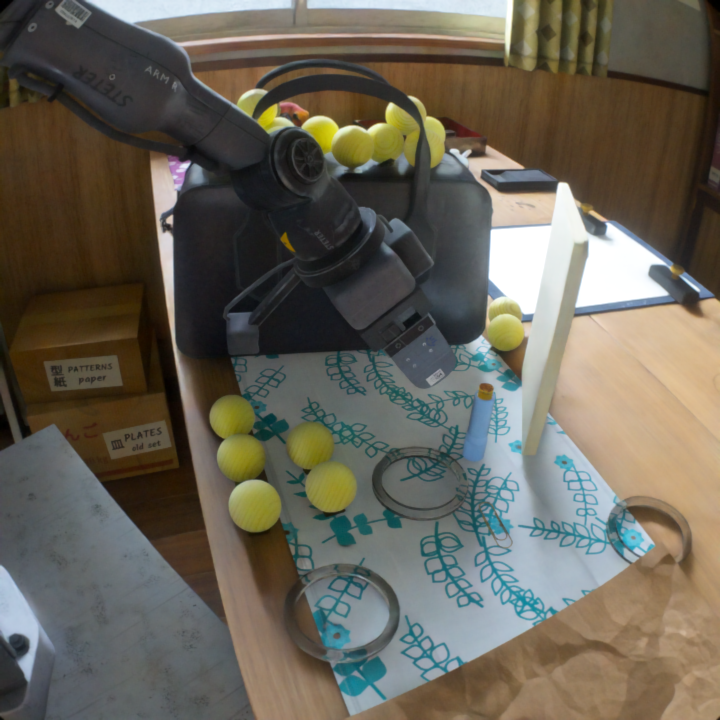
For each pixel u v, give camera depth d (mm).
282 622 407
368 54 1366
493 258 870
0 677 391
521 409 603
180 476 1481
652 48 1568
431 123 602
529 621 410
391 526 481
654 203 1923
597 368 667
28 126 1188
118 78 287
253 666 377
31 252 1363
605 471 536
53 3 242
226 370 640
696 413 606
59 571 591
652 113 1708
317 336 648
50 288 1435
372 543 467
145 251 1474
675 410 610
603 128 1689
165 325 1610
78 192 1327
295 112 803
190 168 605
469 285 638
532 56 1399
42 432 766
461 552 461
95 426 1349
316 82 491
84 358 1268
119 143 1298
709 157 1823
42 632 491
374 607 419
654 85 1648
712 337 735
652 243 2025
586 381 647
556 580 439
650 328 744
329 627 404
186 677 510
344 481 466
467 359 669
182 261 577
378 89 502
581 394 628
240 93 1329
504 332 655
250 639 394
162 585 593
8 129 1170
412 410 597
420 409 599
